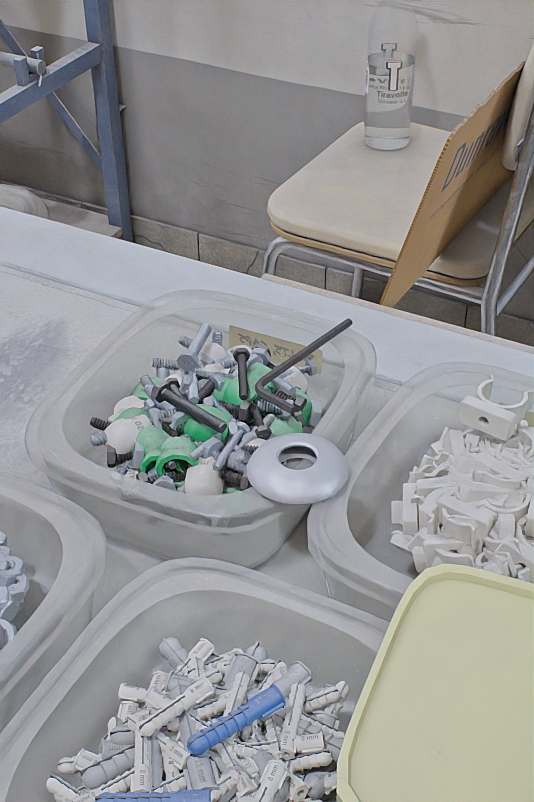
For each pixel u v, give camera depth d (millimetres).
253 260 2341
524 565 613
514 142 1442
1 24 2264
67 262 954
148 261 953
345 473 649
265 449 659
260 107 2127
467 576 581
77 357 858
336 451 659
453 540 619
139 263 951
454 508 621
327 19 1956
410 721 516
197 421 700
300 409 729
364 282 2233
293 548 698
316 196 1727
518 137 1436
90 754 530
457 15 1840
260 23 2024
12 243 980
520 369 828
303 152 2138
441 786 489
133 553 697
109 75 2196
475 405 656
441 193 1375
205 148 2246
